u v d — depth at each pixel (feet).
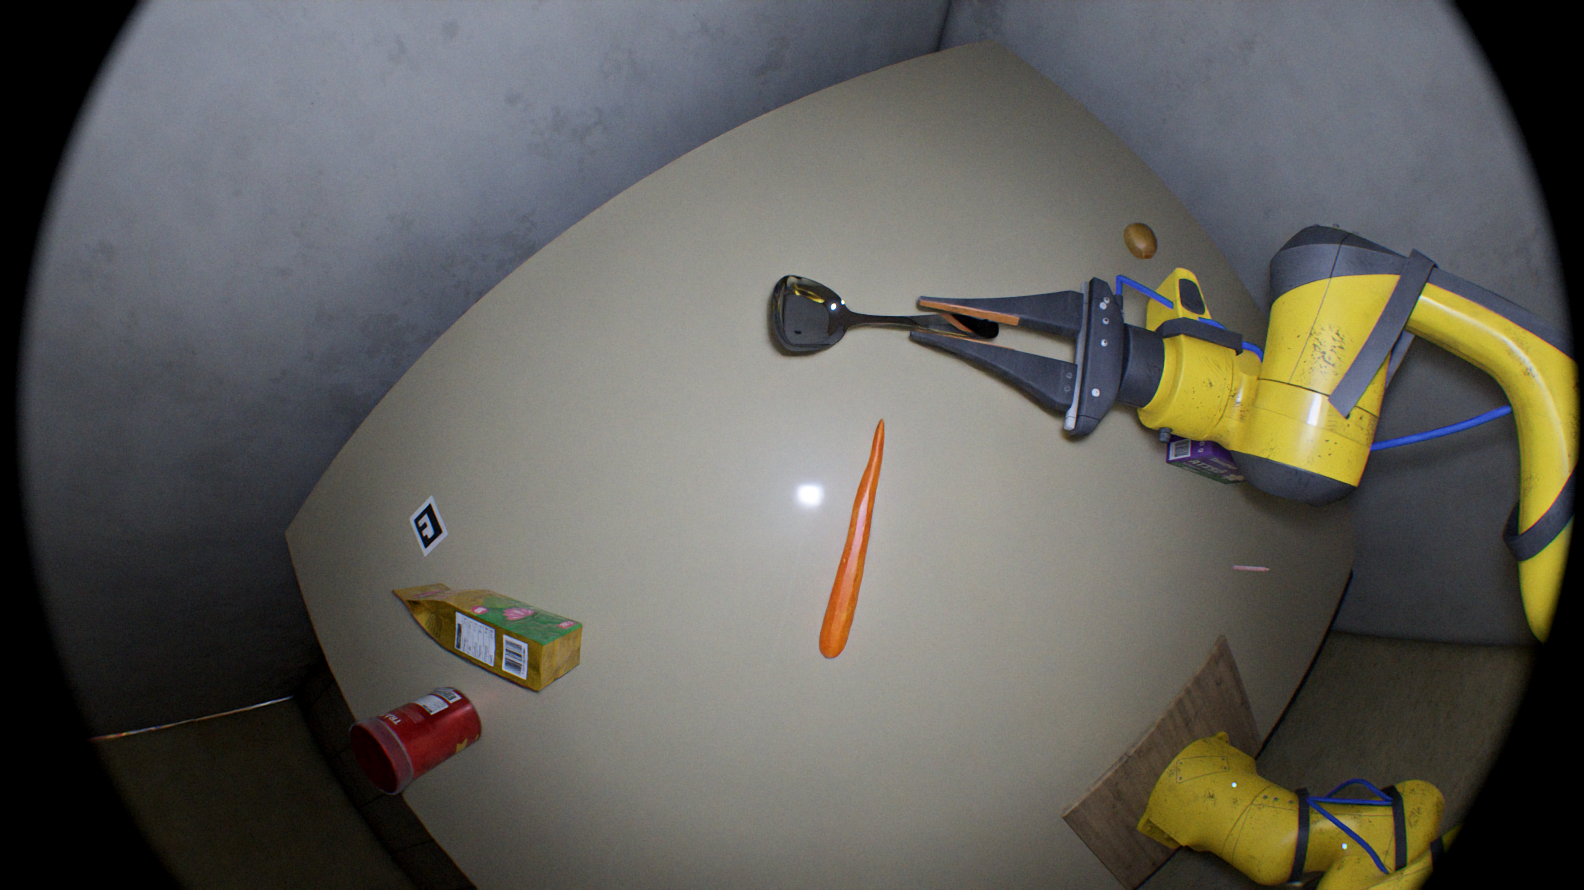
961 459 1.333
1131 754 1.037
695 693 1.188
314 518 1.291
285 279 1.021
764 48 1.966
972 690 1.174
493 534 1.293
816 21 1.941
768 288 1.462
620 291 1.473
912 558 1.272
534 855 0.992
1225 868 0.942
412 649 1.185
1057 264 1.484
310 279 1.151
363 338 1.662
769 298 1.454
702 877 1.008
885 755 1.132
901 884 0.989
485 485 1.330
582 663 1.204
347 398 1.809
